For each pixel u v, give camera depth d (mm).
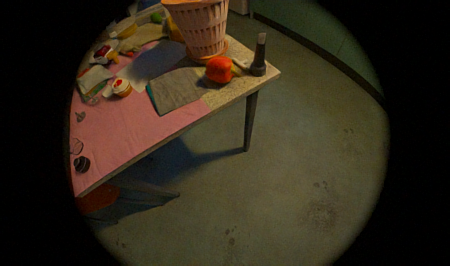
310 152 1078
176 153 1172
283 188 985
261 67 435
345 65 1356
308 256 781
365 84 1262
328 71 1445
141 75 513
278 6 1532
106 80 507
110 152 379
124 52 586
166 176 1094
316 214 888
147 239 903
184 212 970
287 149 1106
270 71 462
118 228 941
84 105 484
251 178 1035
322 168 1016
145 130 400
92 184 345
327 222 856
